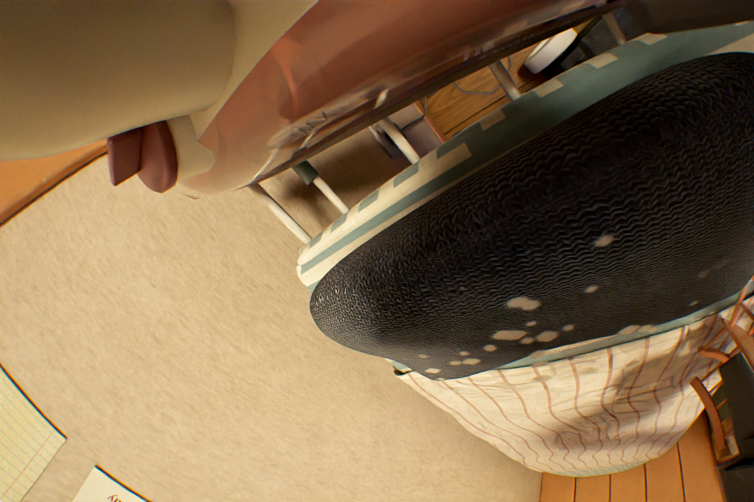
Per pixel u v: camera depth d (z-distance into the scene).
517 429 0.292
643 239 0.050
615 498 0.394
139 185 0.159
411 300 0.097
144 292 0.146
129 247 0.144
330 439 0.222
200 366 0.164
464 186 0.089
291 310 0.246
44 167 0.077
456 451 0.355
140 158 0.056
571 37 0.418
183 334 0.162
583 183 0.055
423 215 0.100
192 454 0.129
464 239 0.081
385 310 0.106
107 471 0.074
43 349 0.068
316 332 0.259
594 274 0.065
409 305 0.099
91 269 0.114
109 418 0.093
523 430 0.290
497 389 0.226
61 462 0.050
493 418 0.282
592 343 0.151
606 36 0.375
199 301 0.181
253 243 0.238
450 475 0.324
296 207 0.294
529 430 0.285
